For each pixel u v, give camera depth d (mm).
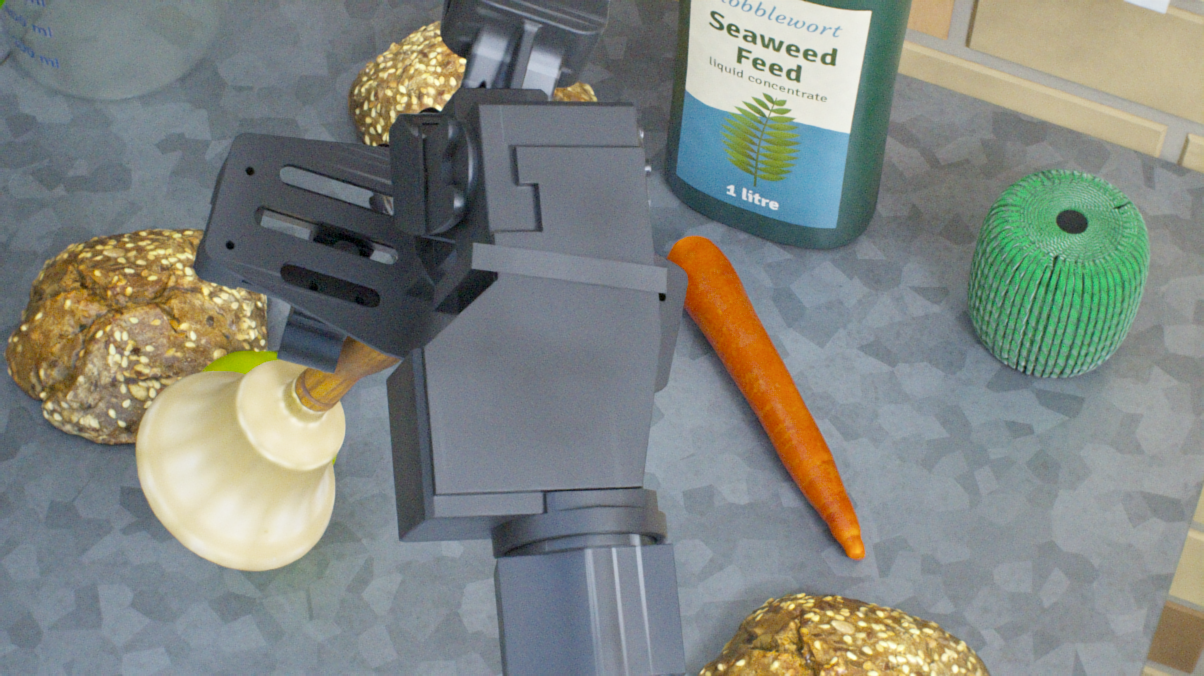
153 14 1242
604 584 646
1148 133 1200
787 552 1062
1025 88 1211
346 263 774
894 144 1202
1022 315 1084
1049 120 1220
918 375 1120
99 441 1081
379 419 1097
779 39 1060
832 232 1148
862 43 1051
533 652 642
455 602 1042
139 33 1234
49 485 1071
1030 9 1171
